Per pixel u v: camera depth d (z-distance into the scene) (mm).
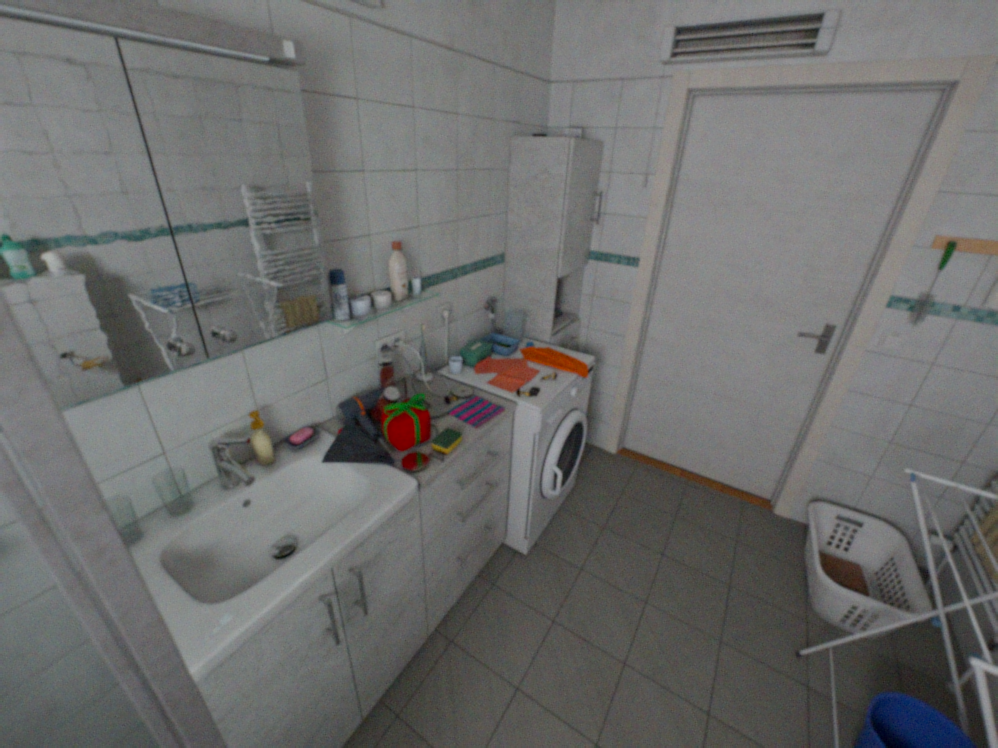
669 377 2522
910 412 1893
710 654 1684
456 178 1790
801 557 2116
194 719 456
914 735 1347
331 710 1202
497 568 2002
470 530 1671
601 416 2770
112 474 1023
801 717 1500
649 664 1643
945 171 1573
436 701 1507
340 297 1345
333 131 1268
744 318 2196
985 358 1700
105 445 995
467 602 1846
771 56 1683
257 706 955
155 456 1093
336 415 1570
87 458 972
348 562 1092
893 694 1345
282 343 1313
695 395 2476
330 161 1286
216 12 954
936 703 1551
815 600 1838
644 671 1620
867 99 1680
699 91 1936
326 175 1287
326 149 1265
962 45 1457
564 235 2065
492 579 1949
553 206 2038
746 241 2071
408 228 1636
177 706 435
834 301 1968
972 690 1593
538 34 2023
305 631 1024
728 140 1967
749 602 1890
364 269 1506
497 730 1437
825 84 1674
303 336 1370
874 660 1682
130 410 1020
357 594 1160
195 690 448
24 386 277
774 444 2337
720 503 2434
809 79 1682
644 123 2049
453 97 1649
